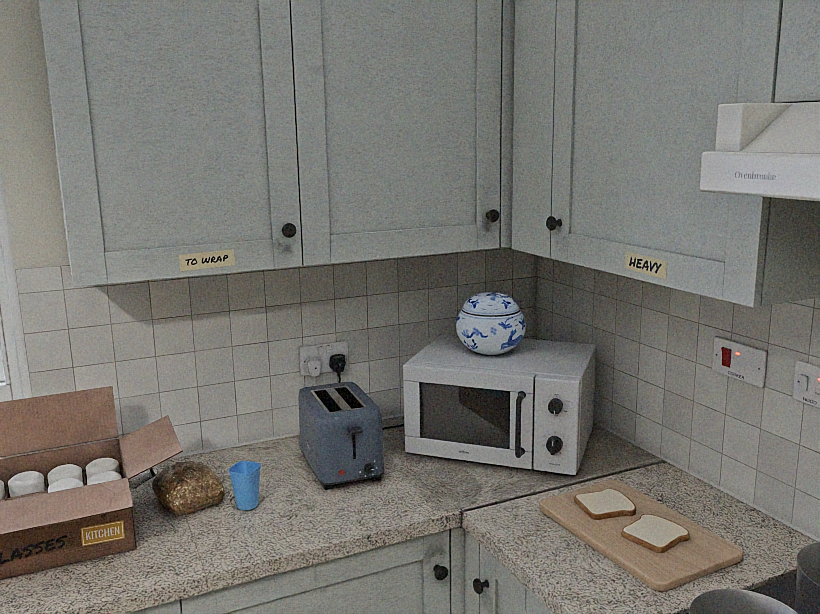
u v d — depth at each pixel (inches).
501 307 77.66
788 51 46.52
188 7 61.75
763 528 64.41
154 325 77.27
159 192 63.58
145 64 61.23
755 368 65.89
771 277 50.93
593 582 57.18
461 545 69.94
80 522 60.57
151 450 65.24
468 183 75.73
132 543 62.70
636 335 80.02
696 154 54.30
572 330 90.27
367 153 70.64
